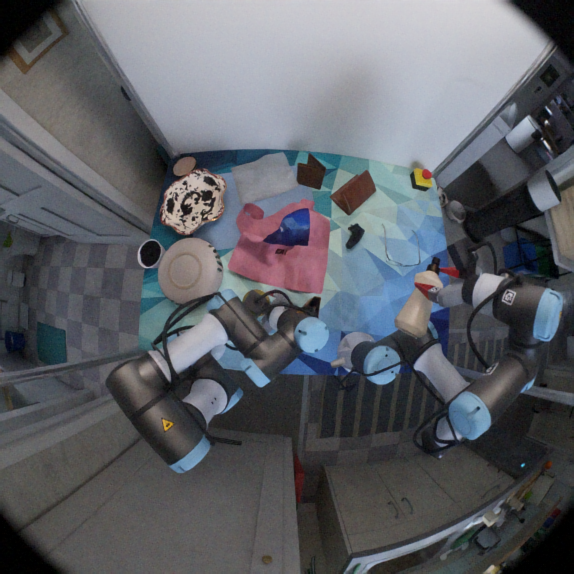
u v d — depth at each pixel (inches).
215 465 35.41
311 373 25.23
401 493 31.98
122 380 8.91
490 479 23.63
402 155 26.26
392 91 15.88
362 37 10.17
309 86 17.37
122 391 8.70
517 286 6.96
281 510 24.09
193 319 26.01
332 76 15.63
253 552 14.44
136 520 14.72
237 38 11.22
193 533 16.22
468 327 9.03
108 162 27.84
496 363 7.54
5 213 27.99
